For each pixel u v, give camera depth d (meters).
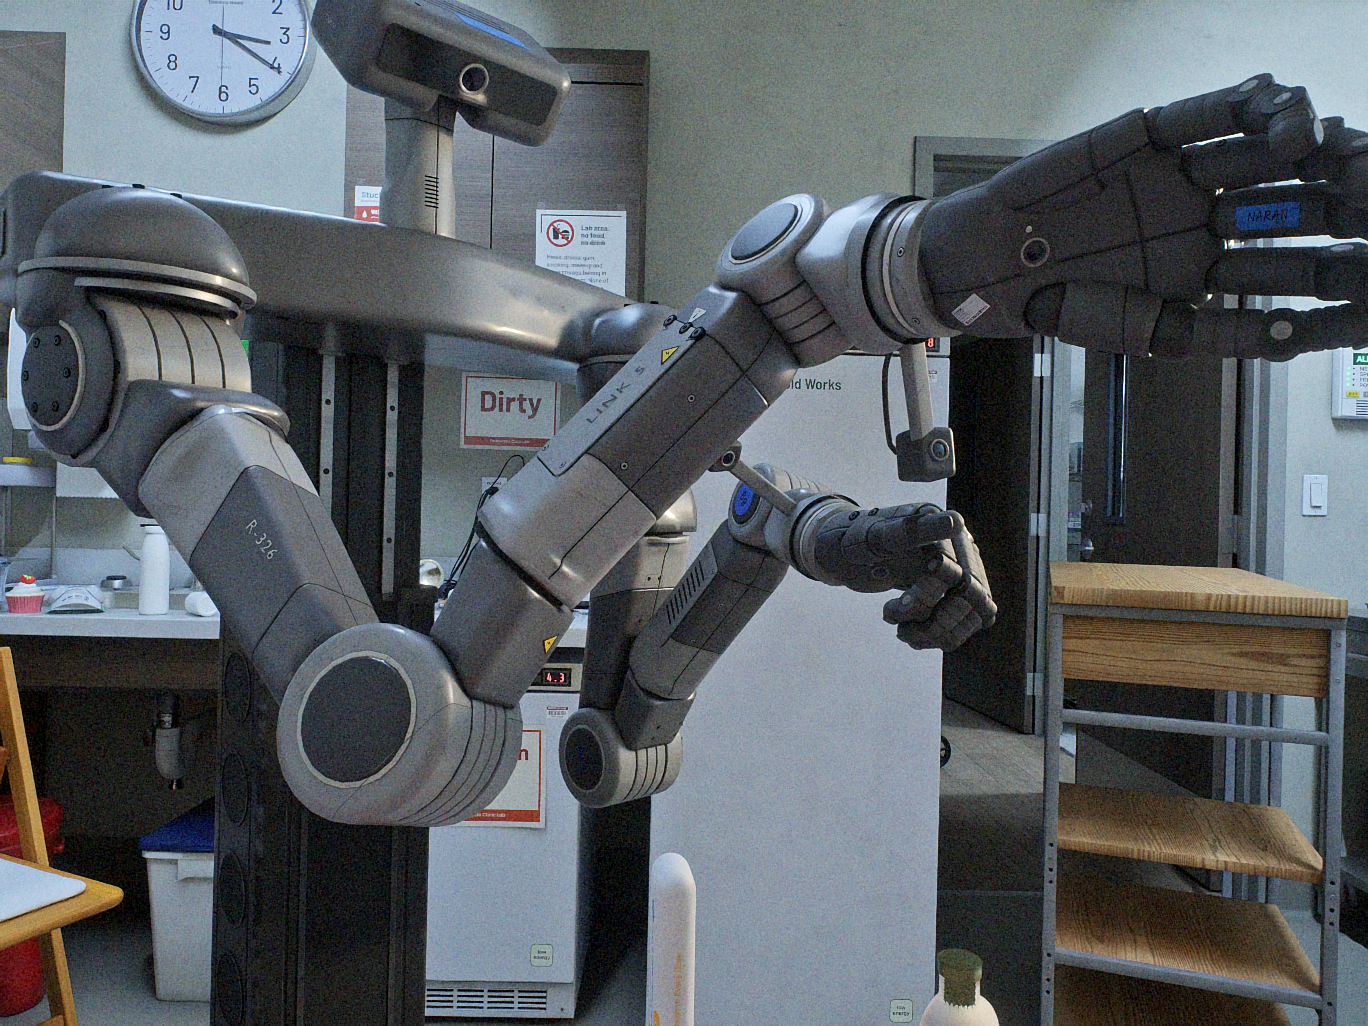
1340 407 2.689
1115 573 2.312
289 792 0.808
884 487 1.963
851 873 1.961
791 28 2.707
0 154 2.431
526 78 0.739
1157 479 3.238
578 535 0.460
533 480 0.469
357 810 0.417
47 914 1.536
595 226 2.297
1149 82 2.721
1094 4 2.719
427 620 0.893
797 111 2.708
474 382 2.693
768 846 1.959
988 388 5.370
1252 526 2.764
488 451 2.695
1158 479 3.231
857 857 1.962
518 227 2.295
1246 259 0.347
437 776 0.423
